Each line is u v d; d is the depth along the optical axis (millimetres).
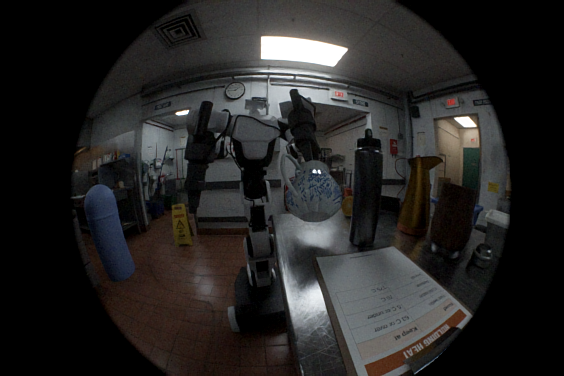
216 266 1539
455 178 3167
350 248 357
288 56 1684
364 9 618
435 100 1602
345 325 147
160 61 1095
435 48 706
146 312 645
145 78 1285
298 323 161
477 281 115
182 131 4331
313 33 1160
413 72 1446
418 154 2315
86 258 421
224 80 1881
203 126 323
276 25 1024
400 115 2445
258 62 1796
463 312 79
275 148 2123
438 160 328
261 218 909
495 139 660
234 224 2337
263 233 865
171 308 809
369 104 2309
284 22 978
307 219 400
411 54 1063
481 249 152
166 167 4054
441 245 246
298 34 1193
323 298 207
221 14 707
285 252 352
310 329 150
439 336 72
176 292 1010
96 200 670
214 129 372
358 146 342
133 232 1946
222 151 601
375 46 1184
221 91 1916
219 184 2169
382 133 2447
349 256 315
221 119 368
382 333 119
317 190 344
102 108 1217
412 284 191
